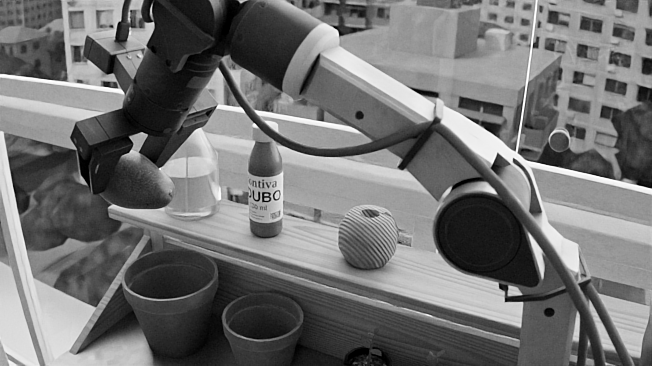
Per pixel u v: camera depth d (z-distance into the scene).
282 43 0.375
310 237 0.773
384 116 0.373
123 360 0.802
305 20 0.381
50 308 2.281
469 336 0.715
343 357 0.827
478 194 0.345
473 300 0.646
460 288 0.669
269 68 0.385
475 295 0.656
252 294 0.807
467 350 0.724
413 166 0.374
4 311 2.233
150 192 0.533
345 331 0.805
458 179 0.365
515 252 0.350
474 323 0.625
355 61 0.395
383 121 0.375
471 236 0.356
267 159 0.719
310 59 0.374
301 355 0.833
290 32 0.375
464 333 0.717
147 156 0.570
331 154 0.404
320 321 0.819
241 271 0.852
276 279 0.826
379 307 0.763
